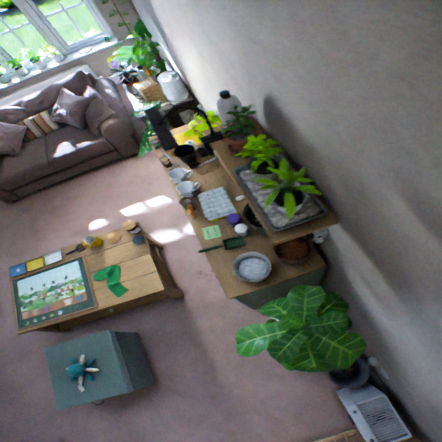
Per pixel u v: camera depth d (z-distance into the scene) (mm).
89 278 1953
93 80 2881
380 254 751
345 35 403
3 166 2825
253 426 1726
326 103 585
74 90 2733
